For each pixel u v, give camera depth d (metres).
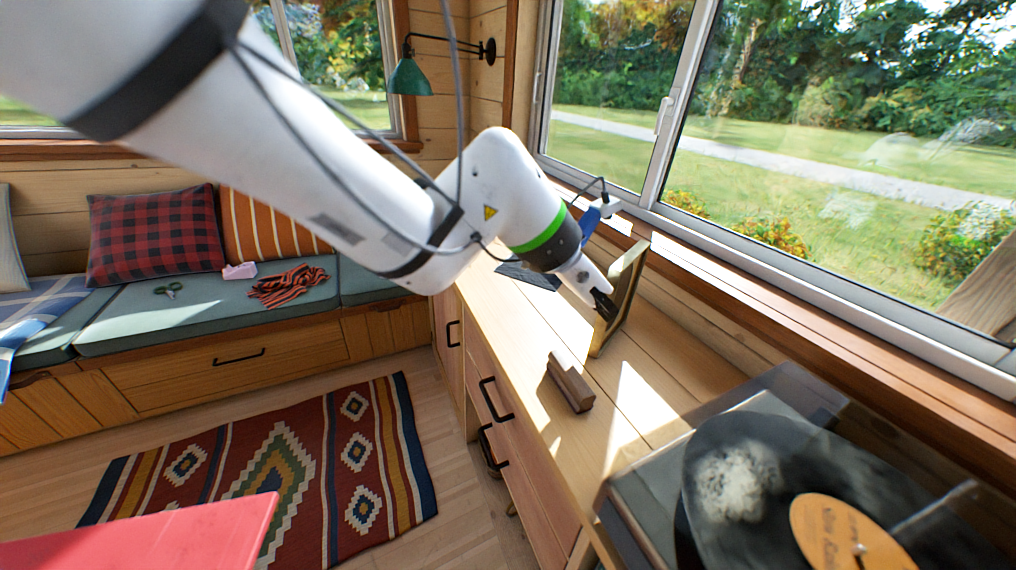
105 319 1.091
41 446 1.159
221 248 1.380
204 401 1.339
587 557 0.473
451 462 1.206
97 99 0.148
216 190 1.452
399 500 1.084
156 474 1.103
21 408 1.028
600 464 0.457
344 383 1.476
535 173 0.385
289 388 1.433
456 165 0.368
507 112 1.316
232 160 0.195
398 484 1.125
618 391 0.569
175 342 1.109
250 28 0.182
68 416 1.096
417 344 1.612
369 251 0.298
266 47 0.192
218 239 1.380
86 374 1.059
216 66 0.166
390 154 1.691
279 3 1.327
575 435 0.492
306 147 0.177
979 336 0.453
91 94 0.145
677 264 0.686
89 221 1.324
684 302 0.728
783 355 0.564
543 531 0.589
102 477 1.089
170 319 1.112
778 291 0.616
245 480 1.105
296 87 0.210
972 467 0.387
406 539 0.999
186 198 1.357
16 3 0.119
